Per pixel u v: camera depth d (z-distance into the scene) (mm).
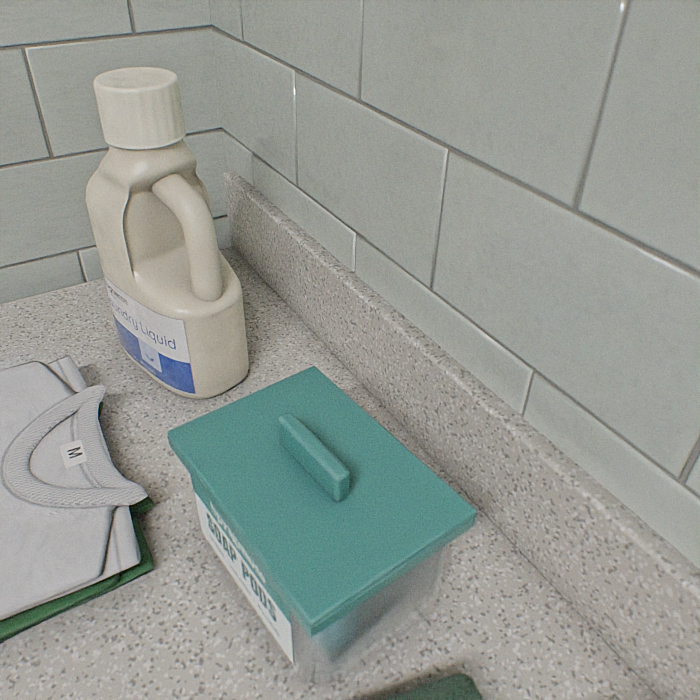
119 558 388
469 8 341
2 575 375
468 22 345
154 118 438
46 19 573
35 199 651
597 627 386
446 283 435
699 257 272
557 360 365
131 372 578
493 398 422
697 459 304
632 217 294
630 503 350
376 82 434
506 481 421
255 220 670
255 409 410
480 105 356
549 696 360
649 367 312
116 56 618
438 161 402
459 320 435
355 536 335
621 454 345
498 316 398
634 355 317
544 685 365
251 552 335
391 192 459
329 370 584
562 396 371
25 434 472
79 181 663
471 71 354
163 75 450
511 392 410
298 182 585
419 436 505
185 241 475
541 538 407
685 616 323
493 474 432
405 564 328
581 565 381
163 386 563
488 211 377
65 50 594
